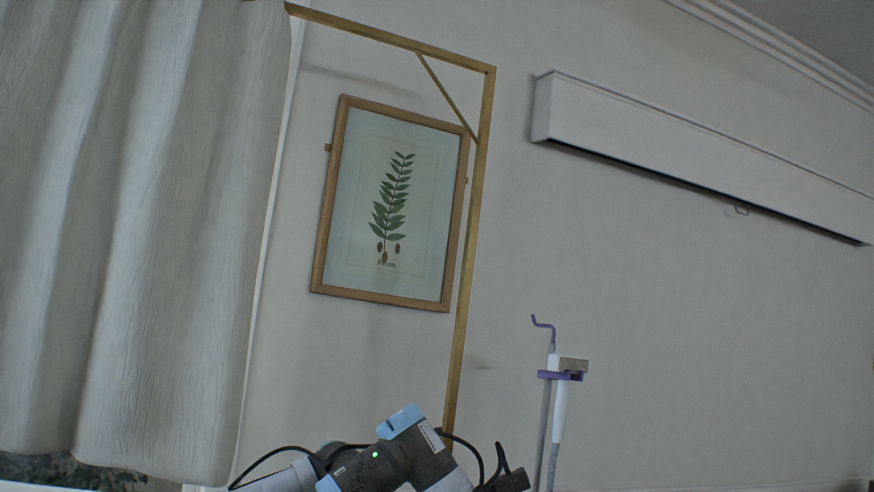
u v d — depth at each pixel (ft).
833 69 10.713
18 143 4.533
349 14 7.138
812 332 10.227
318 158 6.890
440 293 7.340
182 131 4.960
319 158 6.894
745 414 9.394
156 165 4.796
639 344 8.558
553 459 6.275
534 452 7.769
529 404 7.779
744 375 9.422
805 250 10.261
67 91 4.745
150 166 4.791
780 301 9.888
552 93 7.760
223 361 4.975
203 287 5.082
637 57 8.902
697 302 9.068
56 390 4.622
